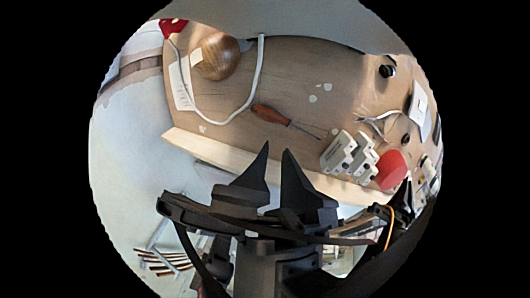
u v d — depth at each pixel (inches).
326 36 2.26
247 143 9.68
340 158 5.46
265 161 3.37
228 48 3.92
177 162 14.92
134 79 3.30
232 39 3.77
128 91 3.26
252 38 3.73
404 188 2.60
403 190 2.63
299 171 3.79
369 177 5.16
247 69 5.50
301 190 3.26
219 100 7.50
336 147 6.27
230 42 3.77
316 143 7.64
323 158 7.59
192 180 20.29
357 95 4.42
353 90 4.35
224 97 7.23
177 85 7.15
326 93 5.18
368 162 4.58
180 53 4.80
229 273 5.13
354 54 2.88
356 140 5.83
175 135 10.09
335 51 3.30
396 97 2.83
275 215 2.60
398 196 2.90
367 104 4.42
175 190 15.18
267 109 6.25
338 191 7.98
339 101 5.16
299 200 3.22
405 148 4.15
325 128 6.65
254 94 6.58
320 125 6.64
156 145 9.91
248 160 9.27
